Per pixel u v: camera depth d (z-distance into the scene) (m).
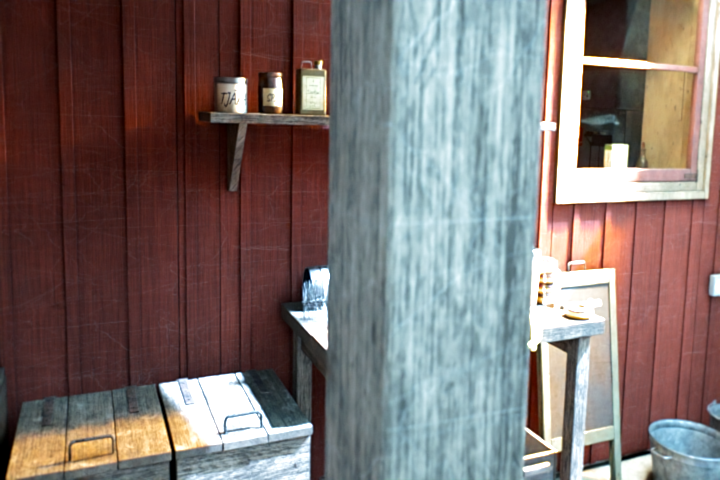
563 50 2.868
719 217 3.414
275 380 2.273
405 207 0.376
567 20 2.850
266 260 2.428
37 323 2.130
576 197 2.984
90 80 2.113
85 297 2.181
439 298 0.393
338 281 0.453
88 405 2.039
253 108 2.343
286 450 1.941
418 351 0.391
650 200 3.206
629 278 3.207
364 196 0.406
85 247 2.164
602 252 3.114
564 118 2.904
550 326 2.273
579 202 2.995
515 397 0.425
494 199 0.401
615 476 3.075
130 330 2.246
